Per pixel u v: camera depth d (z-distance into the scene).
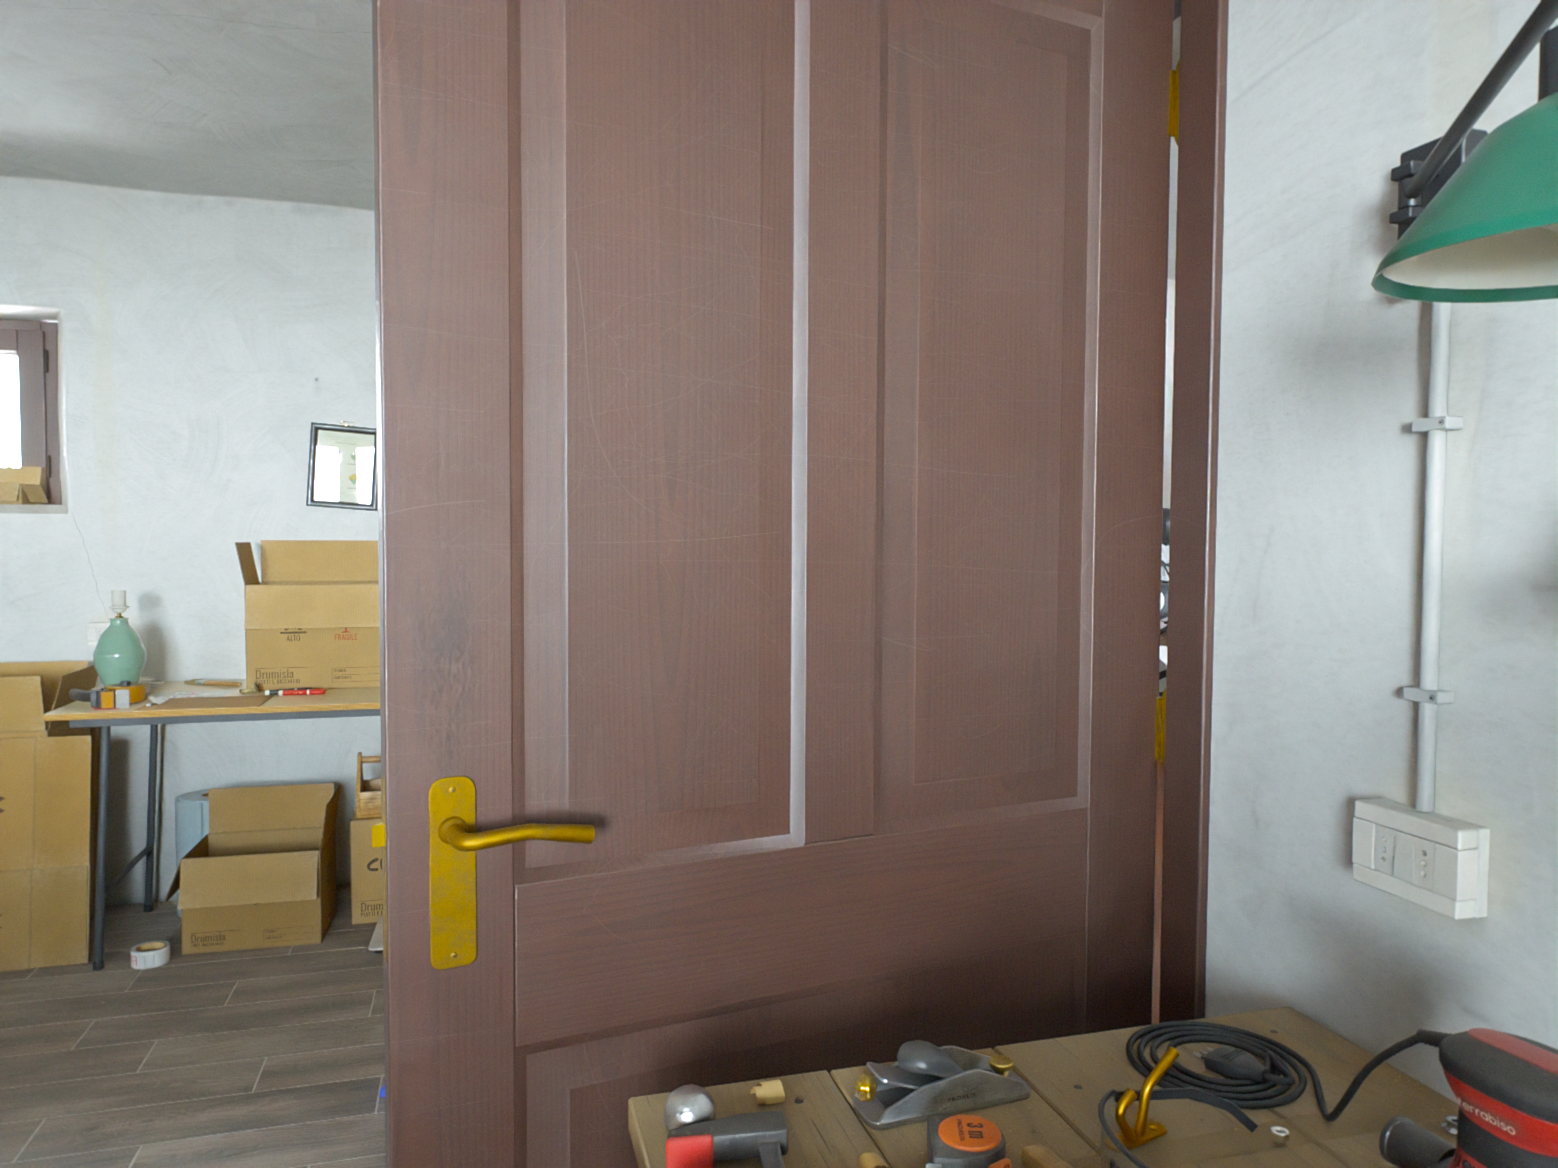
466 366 0.986
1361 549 1.085
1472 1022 0.968
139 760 3.749
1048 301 1.280
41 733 3.247
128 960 3.259
